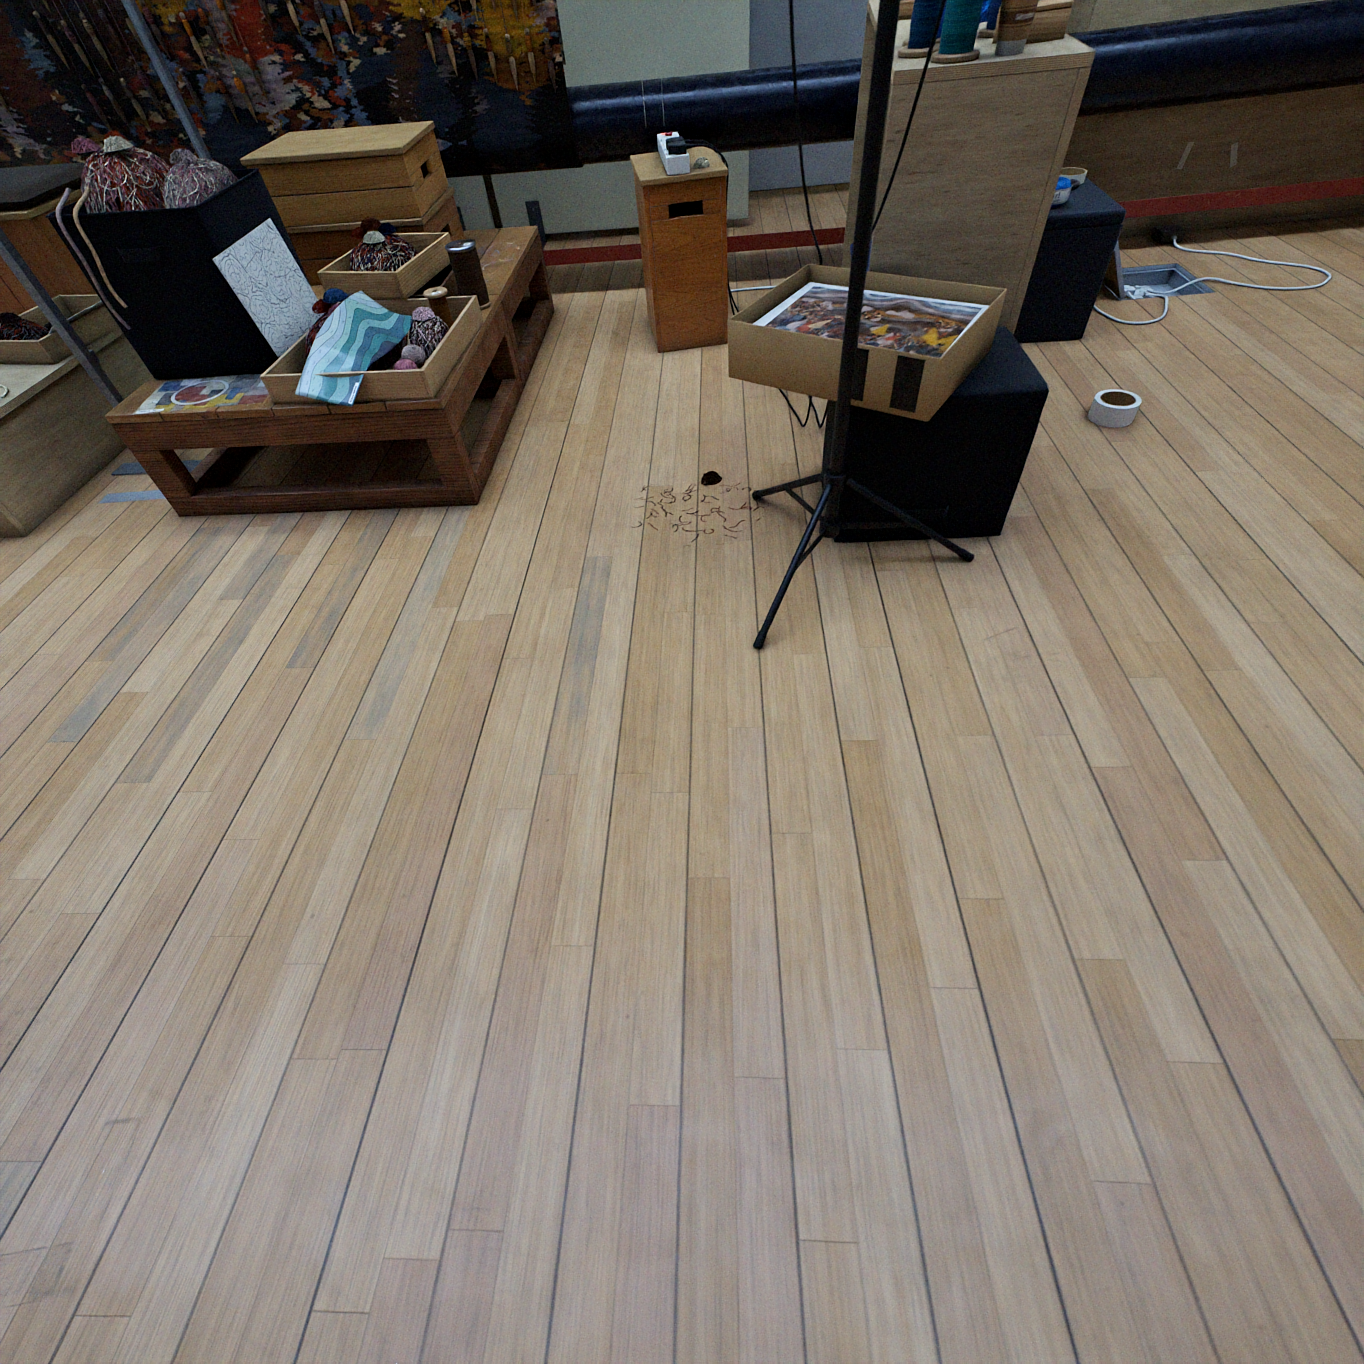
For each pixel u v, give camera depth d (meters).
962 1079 0.822
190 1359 0.715
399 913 1.017
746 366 1.357
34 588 1.637
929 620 1.343
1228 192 2.388
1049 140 1.242
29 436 1.810
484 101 2.212
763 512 1.629
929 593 1.395
